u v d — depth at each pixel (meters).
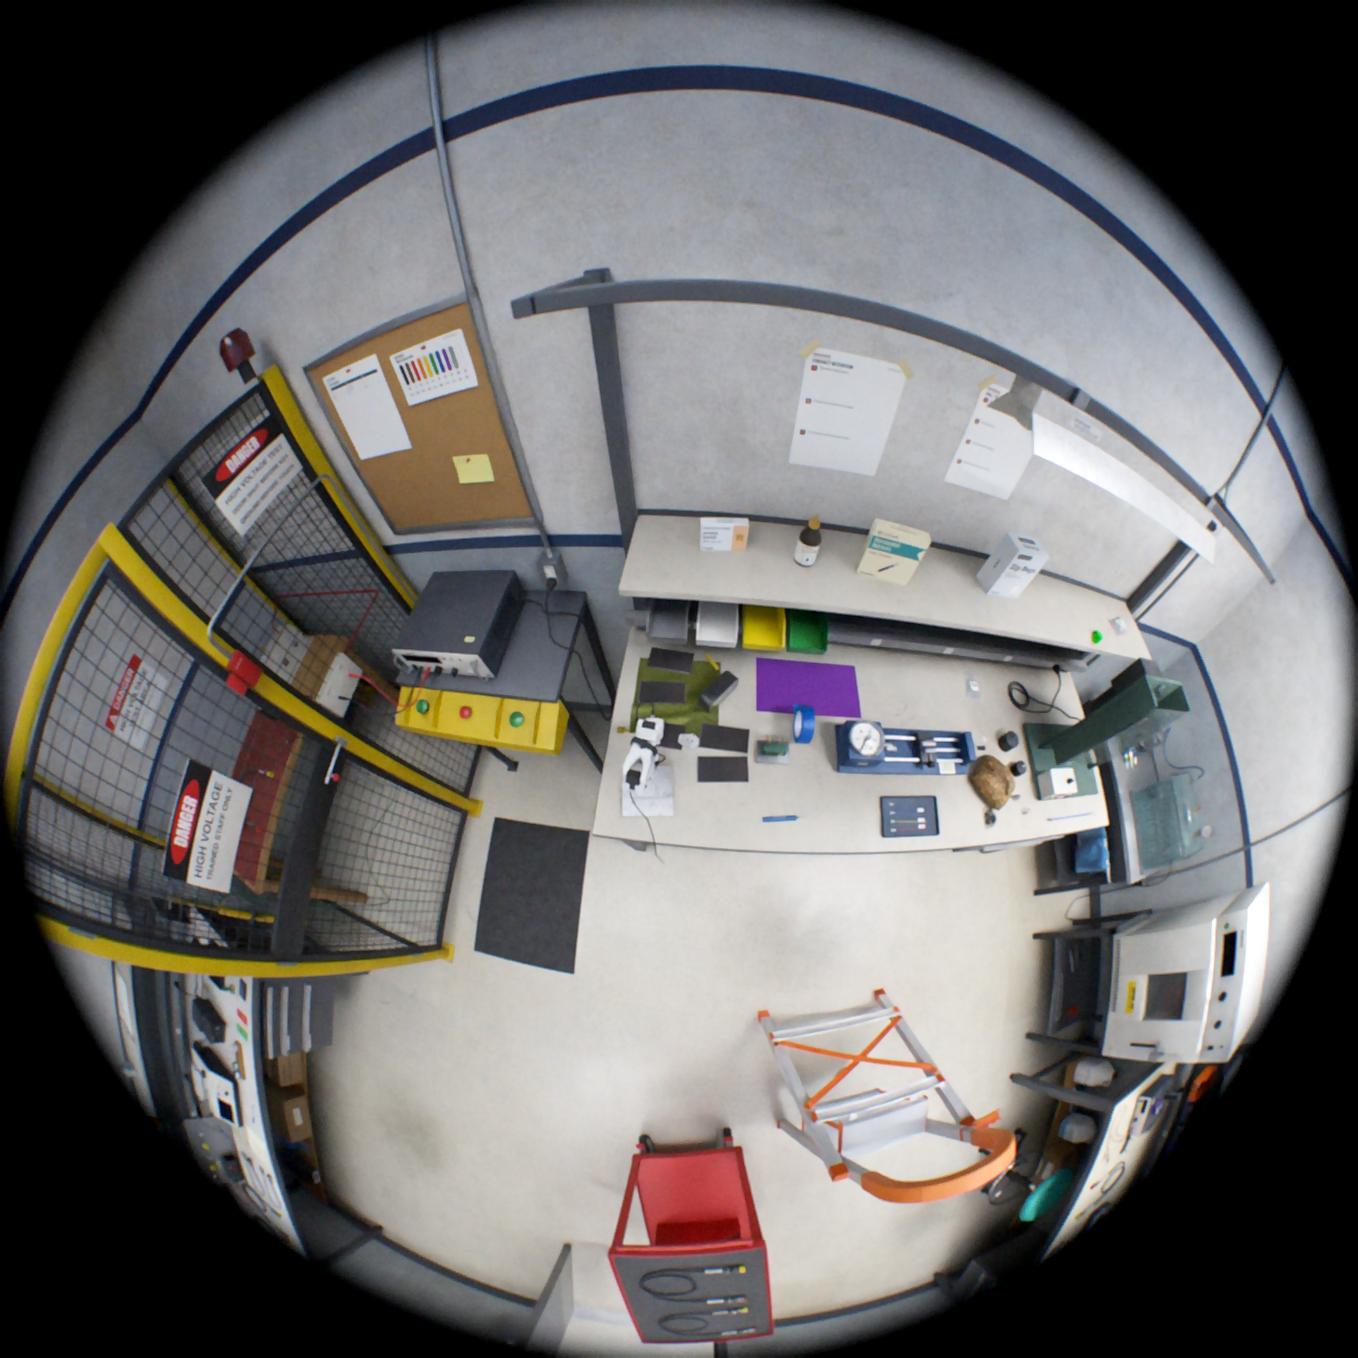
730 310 0.528
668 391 0.692
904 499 0.828
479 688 1.104
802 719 1.064
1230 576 0.476
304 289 0.339
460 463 0.844
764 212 0.351
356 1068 1.019
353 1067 1.017
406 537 1.095
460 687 1.107
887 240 0.343
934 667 1.261
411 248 0.359
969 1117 0.470
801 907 1.613
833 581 0.855
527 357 0.624
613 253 0.439
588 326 0.570
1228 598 0.548
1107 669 1.208
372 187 0.198
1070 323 0.310
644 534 0.945
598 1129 1.043
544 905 1.638
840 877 1.671
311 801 0.838
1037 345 0.393
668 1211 0.666
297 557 1.167
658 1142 1.010
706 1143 1.002
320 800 0.876
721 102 0.161
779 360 0.604
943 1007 1.255
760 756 1.114
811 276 0.443
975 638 1.155
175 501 0.674
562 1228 0.616
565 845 1.790
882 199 0.275
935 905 1.543
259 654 1.362
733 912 1.621
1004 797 0.941
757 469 0.837
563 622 1.217
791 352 0.584
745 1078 1.194
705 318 0.548
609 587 1.262
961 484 0.743
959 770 1.039
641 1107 1.122
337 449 0.767
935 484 0.768
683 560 0.894
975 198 0.198
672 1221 0.624
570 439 0.805
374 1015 1.235
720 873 1.717
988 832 0.952
